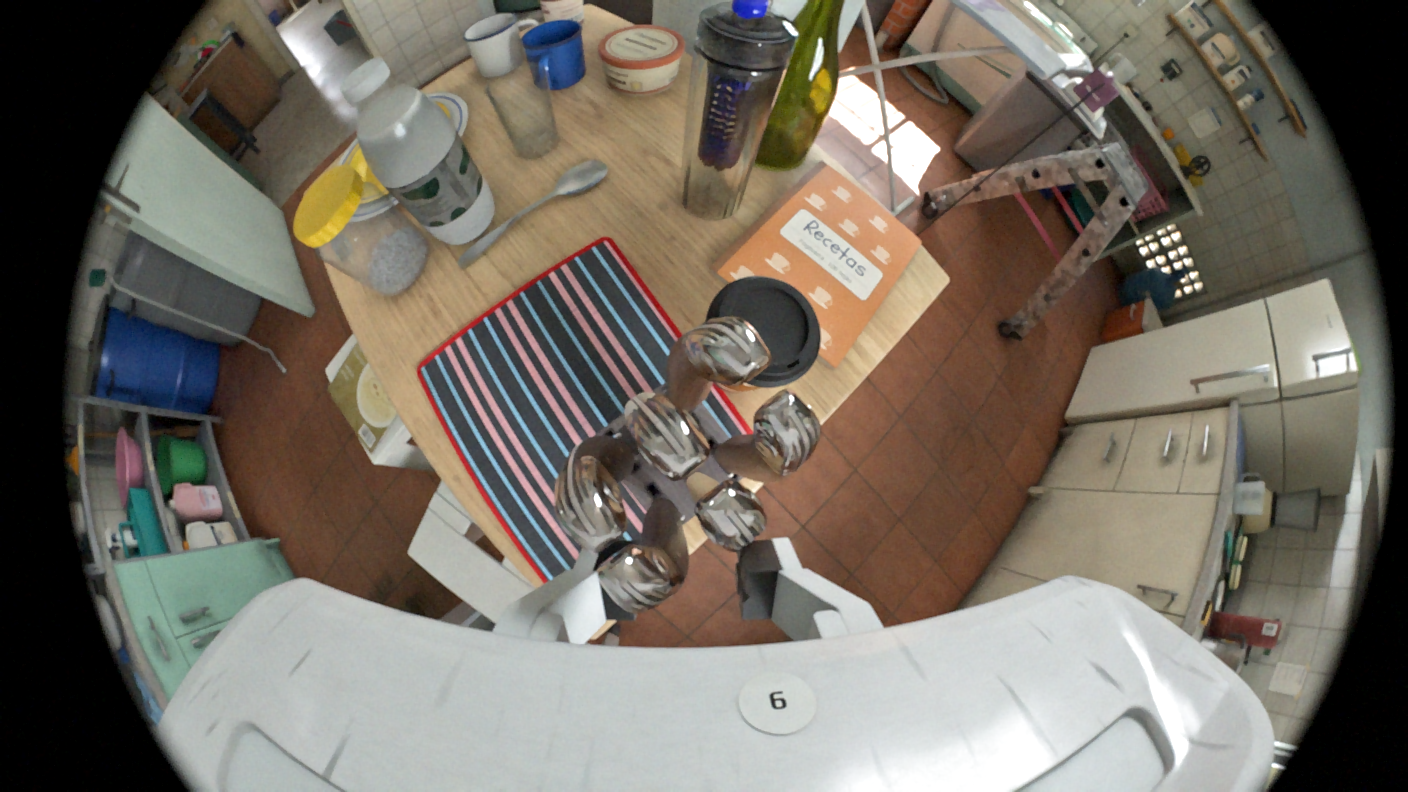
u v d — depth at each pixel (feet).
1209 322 2.294
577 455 0.266
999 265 4.539
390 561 2.866
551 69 1.077
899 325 1.310
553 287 1.116
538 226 1.137
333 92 3.078
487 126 1.142
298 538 2.588
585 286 1.133
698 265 1.210
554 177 1.165
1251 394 1.406
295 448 2.721
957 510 3.947
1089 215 5.096
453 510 1.813
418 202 0.779
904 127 4.605
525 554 1.011
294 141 2.874
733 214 1.254
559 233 1.146
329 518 2.746
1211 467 1.705
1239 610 1.135
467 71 1.152
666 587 0.209
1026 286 4.608
